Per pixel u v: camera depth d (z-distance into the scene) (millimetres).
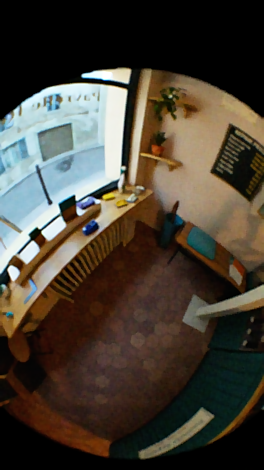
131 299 1253
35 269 629
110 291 1271
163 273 1428
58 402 516
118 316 1161
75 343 970
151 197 1355
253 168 374
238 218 819
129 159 901
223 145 419
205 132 424
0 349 426
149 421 507
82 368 848
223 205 855
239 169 486
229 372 475
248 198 601
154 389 792
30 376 602
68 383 717
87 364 881
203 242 1080
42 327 973
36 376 637
